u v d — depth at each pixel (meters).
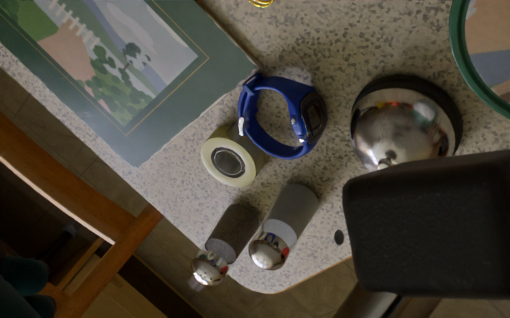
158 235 2.074
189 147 0.665
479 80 0.409
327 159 0.601
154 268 2.189
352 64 0.532
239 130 0.594
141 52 0.611
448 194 0.090
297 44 0.543
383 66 0.522
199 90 0.609
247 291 2.054
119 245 0.969
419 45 0.499
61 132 1.973
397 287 0.098
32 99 1.938
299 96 0.544
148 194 0.736
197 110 0.625
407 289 0.097
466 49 0.401
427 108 0.496
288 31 0.539
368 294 0.103
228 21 0.557
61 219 2.245
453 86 0.507
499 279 0.087
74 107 0.694
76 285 1.954
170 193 0.719
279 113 0.592
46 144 2.037
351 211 0.102
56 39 0.646
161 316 2.063
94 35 0.623
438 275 0.093
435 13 0.479
